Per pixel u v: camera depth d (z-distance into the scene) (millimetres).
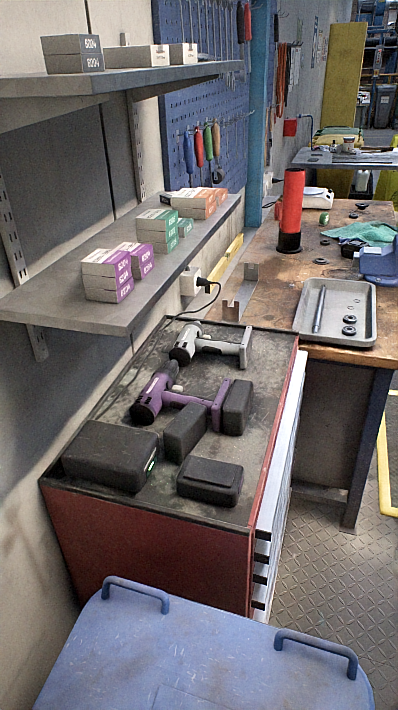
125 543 941
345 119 6327
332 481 1836
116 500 866
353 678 662
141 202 1175
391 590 1660
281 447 1020
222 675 658
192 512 845
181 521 837
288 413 1115
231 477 846
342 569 1735
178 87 1009
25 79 488
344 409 1629
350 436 1685
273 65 2541
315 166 3693
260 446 979
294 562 1766
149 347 1333
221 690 640
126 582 766
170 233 853
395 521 1900
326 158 3831
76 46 516
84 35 520
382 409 1518
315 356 1448
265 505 891
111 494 875
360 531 1868
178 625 726
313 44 4366
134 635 710
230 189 2004
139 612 746
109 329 641
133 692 643
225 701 629
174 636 708
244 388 1028
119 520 901
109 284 677
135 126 1085
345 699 639
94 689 652
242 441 994
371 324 1469
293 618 1592
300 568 1745
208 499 853
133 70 552
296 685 646
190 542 865
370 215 2546
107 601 772
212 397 1126
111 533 937
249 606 977
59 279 776
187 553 888
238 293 1774
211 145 1493
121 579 771
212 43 1507
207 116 1562
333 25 5815
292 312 1637
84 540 988
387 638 1526
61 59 528
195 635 710
